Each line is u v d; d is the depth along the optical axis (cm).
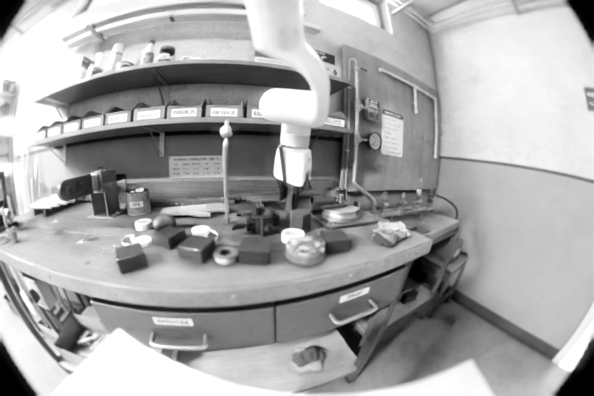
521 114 53.6
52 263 12.9
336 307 36.4
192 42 61.1
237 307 29.6
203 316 26.3
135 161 63.8
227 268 30.2
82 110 45.5
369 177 102.2
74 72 28.9
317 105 30.0
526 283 46.1
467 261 100.4
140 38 49.6
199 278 26.0
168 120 49.8
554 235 32.5
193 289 23.3
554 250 30.4
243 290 25.7
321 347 70.7
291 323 33.1
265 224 44.9
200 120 53.7
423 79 112.7
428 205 96.5
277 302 32.2
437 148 124.0
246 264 32.3
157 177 69.1
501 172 76.7
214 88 70.6
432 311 94.0
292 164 47.5
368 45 91.2
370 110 89.7
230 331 28.7
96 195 42.2
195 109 52.9
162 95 62.7
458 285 103.7
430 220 99.1
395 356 70.3
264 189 84.7
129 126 44.7
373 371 63.3
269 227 44.1
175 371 9.5
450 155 119.9
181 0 41.2
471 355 47.9
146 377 7.3
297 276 29.7
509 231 68.9
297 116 33.7
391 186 110.0
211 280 26.1
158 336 23.5
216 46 65.8
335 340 74.8
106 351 7.3
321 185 94.1
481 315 74.0
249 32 69.0
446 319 87.3
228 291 24.9
